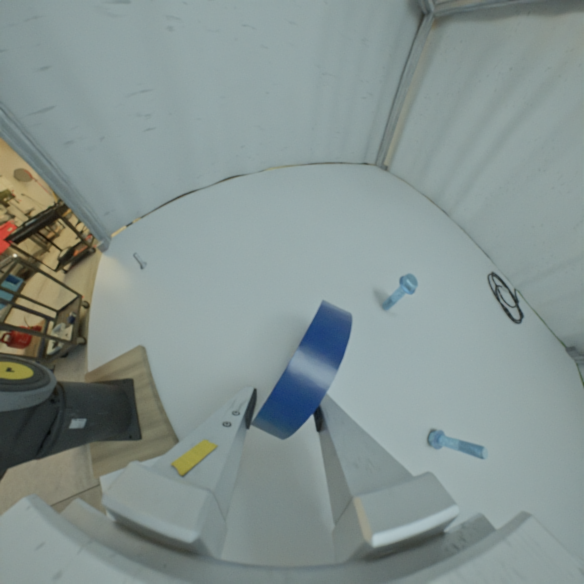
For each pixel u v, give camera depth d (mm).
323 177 455
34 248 1327
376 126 474
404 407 148
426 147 407
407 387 163
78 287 1127
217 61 148
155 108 167
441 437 102
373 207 380
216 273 246
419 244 321
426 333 205
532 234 201
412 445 115
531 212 187
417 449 111
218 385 165
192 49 111
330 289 241
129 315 195
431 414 135
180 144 268
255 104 264
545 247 178
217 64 153
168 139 241
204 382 164
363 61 217
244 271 250
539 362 141
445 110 256
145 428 105
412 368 177
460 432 110
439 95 238
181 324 200
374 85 289
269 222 312
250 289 234
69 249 1181
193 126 242
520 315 218
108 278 228
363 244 296
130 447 87
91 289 1138
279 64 192
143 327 189
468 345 187
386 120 442
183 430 125
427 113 309
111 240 292
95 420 64
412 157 493
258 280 243
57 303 960
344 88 291
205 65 144
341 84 278
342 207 360
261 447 127
